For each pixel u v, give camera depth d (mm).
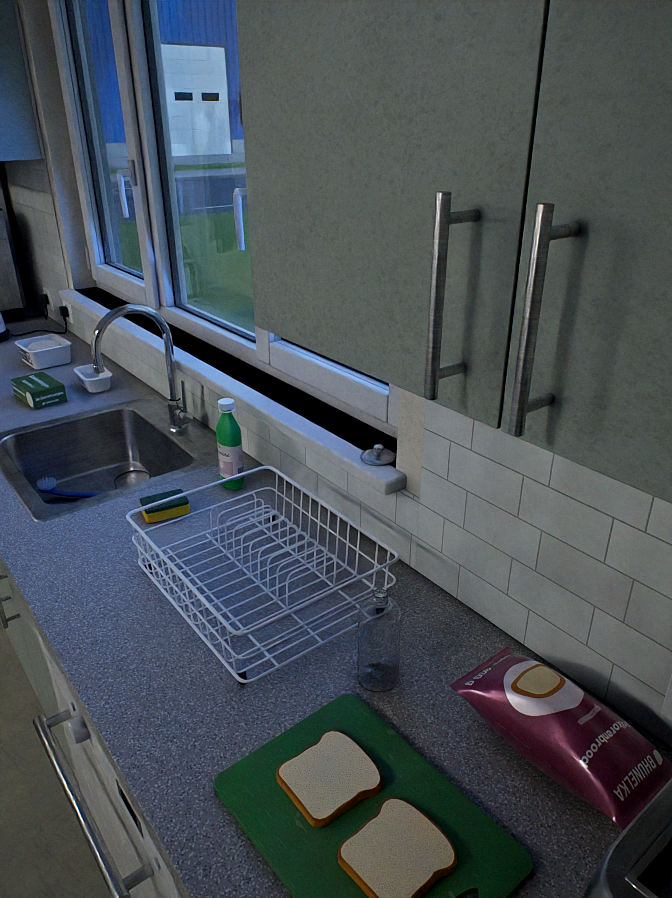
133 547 1369
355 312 698
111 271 2360
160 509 1444
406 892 740
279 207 754
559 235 460
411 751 919
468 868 777
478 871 774
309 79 655
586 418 512
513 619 1117
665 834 624
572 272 487
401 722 976
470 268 561
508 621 1128
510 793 874
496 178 516
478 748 936
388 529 1331
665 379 454
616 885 584
